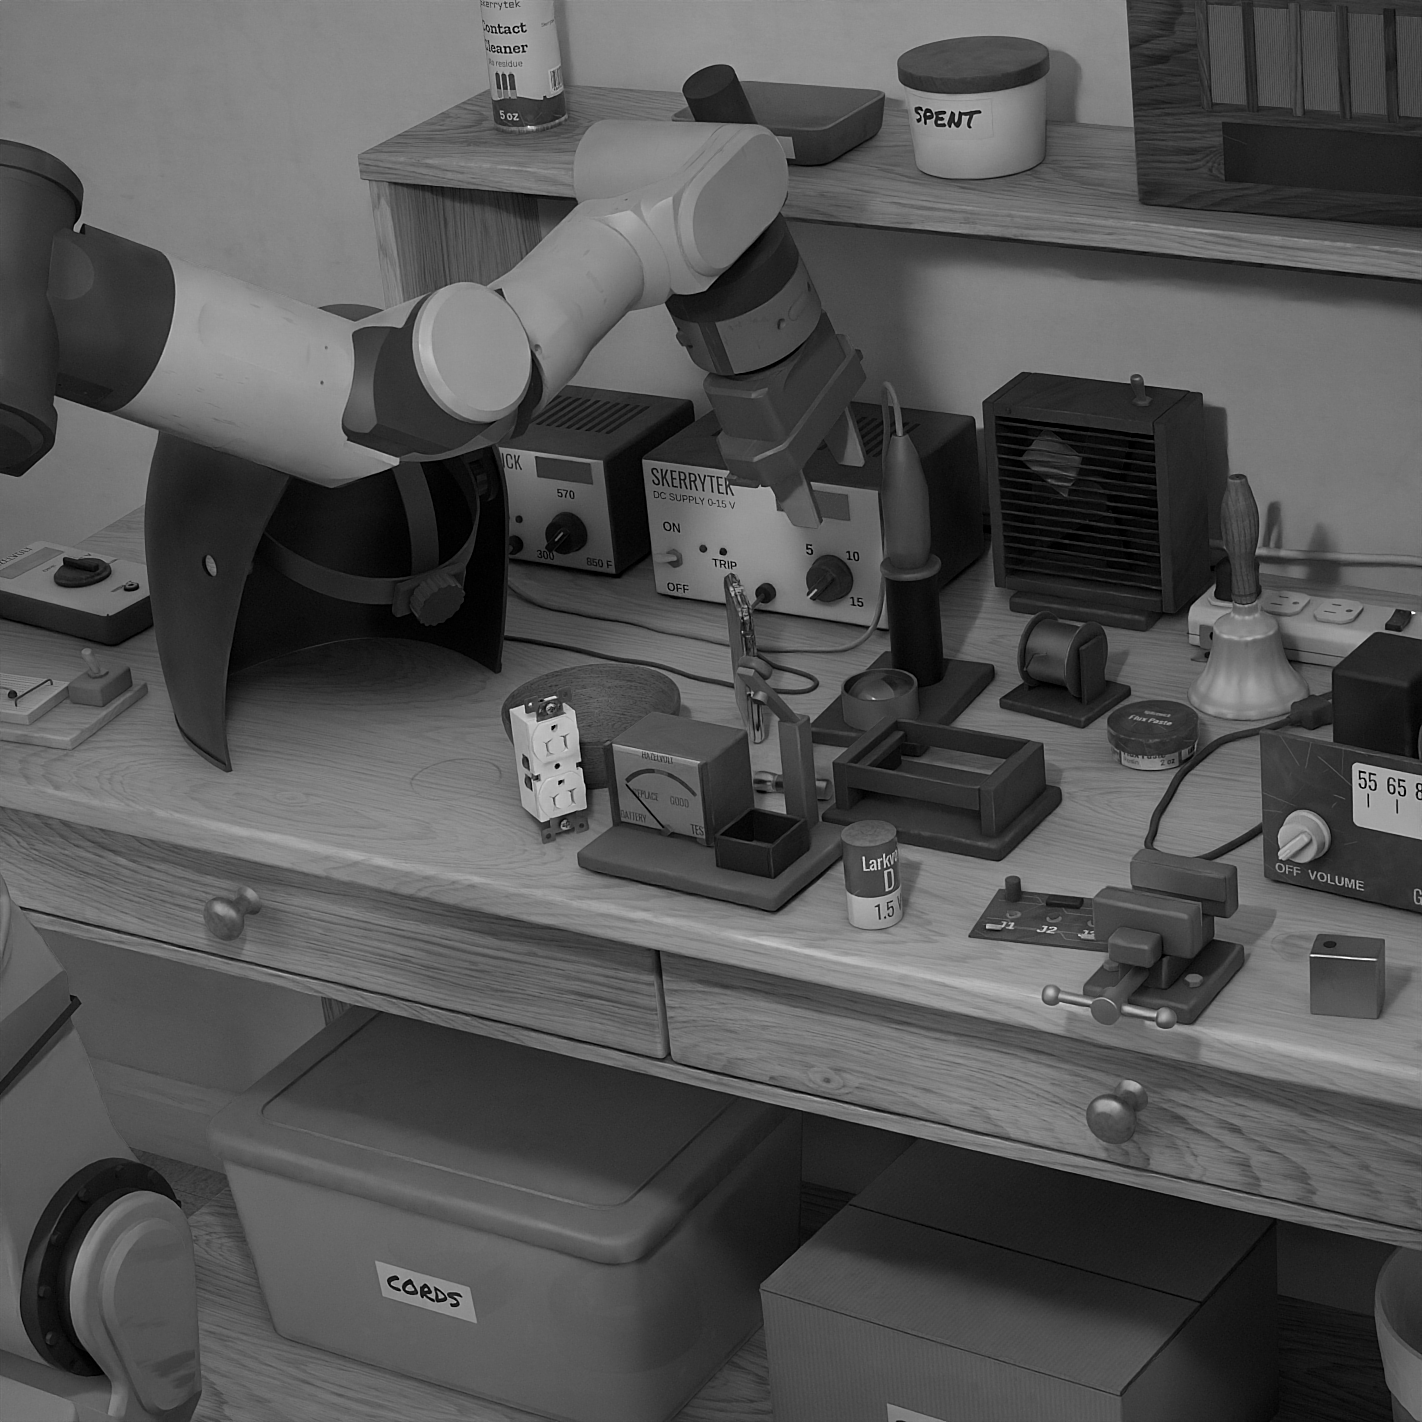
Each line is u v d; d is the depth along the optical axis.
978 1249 2.674
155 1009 3.575
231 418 1.945
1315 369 2.599
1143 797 2.367
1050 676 2.483
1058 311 2.698
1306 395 2.611
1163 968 2.107
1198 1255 2.633
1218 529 2.698
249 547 2.431
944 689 2.519
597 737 2.509
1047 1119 2.237
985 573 2.721
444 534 2.666
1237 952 2.146
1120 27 2.573
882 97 2.607
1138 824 2.334
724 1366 2.873
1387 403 2.578
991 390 2.758
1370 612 2.514
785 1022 2.322
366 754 2.553
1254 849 2.286
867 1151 3.138
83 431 3.306
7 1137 2.260
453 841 2.418
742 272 2.213
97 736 2.629
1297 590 2.634
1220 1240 2.647
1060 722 2.478
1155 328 2.658
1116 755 2.413
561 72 2.729
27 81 3.171
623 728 2.508
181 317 1.908
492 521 2.600
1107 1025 2.132
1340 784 2.181
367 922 2.494
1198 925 2.095
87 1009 3.632
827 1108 2.335
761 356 2.248
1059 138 2.572
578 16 2.826
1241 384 2.637
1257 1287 2.657
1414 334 2.544
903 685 2.480
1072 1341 2.555
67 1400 2.356
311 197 3.048
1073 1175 2.749
